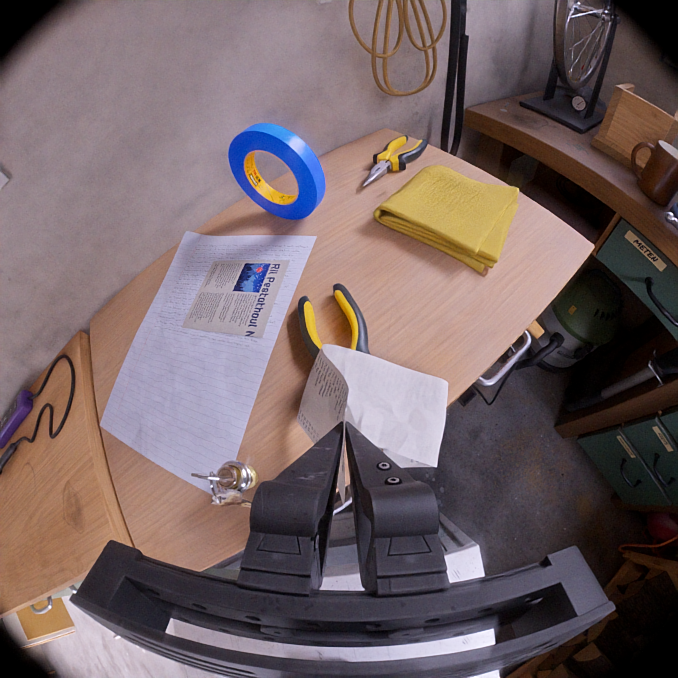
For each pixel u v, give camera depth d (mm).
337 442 119
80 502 223
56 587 171
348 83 328
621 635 329
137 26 133
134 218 308
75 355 328
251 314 284
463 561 261
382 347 243
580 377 965
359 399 212
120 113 200
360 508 105
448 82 350
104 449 275
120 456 242
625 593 428
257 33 210
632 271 353
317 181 265
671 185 211
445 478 935
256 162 362
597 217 537
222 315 292
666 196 232
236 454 224
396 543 65
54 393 306
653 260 298
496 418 988
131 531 203
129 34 135
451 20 246
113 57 145
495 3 257
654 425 422
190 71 211
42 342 311
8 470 263
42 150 164
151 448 239
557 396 961
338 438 123
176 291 326
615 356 896
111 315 343
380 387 213
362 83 338
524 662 498
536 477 851
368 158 381
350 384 216
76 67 126
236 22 187
